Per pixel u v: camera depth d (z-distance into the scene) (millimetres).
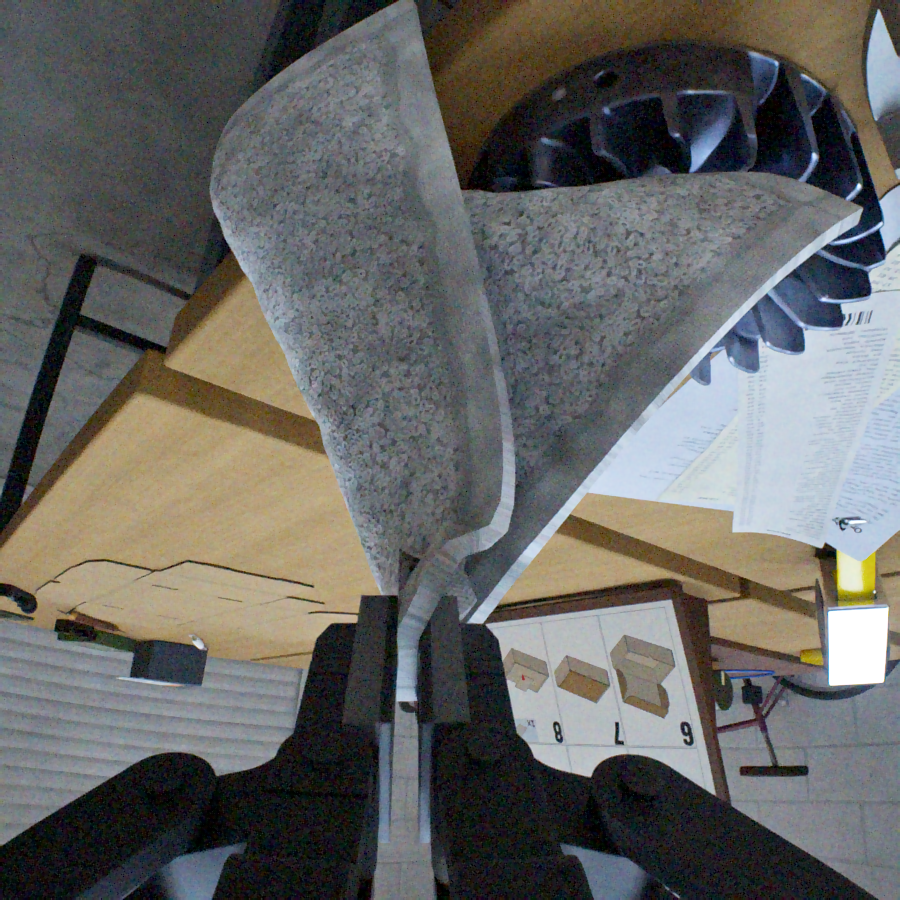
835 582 505
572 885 63
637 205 145
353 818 76
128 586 817
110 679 3041
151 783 76
